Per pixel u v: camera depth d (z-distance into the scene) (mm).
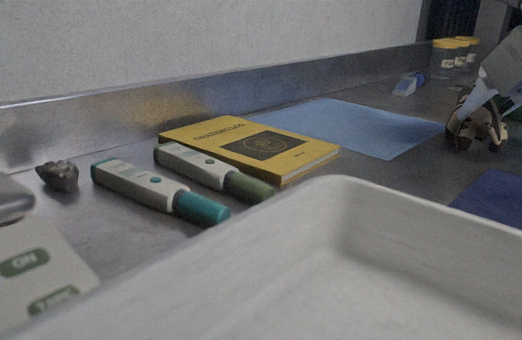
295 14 1049
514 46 602
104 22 698
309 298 358
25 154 549
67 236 426
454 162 675
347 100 994
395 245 387
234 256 324
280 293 360
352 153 684
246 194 505
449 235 360
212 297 311
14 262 301
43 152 566
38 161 564
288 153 625
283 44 1046
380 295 367
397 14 1444
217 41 887
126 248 414
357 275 390
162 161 591
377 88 1130
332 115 870
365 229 402
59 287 299
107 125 625
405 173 623
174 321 287
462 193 569
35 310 279
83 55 686
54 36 646
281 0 999
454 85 1160
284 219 366
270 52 1018
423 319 343
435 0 2099
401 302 360
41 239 326
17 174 544
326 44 1182
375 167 637
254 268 344
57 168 519
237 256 326
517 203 552
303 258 395
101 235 431
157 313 275
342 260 408
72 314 231
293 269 383
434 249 368
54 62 656
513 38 602
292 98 941
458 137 723
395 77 1284
